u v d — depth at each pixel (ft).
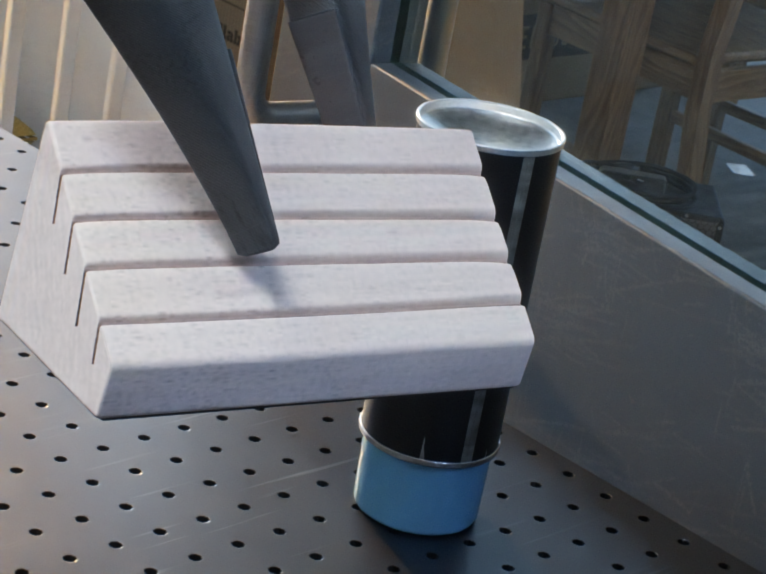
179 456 3.411
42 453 3.342
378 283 1.981
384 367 1.964
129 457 3.379
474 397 3.210
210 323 1.841
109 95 8.789
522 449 3.649
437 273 2.033
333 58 2.080
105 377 1.766
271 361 1.871
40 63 9.631
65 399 3.528
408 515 3.285
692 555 3.398
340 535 3.262
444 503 3.281
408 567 3.207
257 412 3.606
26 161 4.528
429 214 2.061
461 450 3.242
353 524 3.302
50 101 9.615
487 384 2.066
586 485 3.564
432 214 2.063
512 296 2.085
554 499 3.496
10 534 3.098
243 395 1.870
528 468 3.585
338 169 2.011
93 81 9.353
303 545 3.214
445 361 2.012
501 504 3.448
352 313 1.952
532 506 3.460
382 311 1.976
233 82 1.822
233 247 1.891
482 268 2.074
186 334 1.821
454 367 2.024
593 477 3.596
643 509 3.518
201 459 3.414
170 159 1.887
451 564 3.238
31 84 9.706
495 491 3.487
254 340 1.864
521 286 3.175
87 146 1.837
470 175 2.116
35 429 3.412
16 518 3.143
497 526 3.376
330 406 3.676
